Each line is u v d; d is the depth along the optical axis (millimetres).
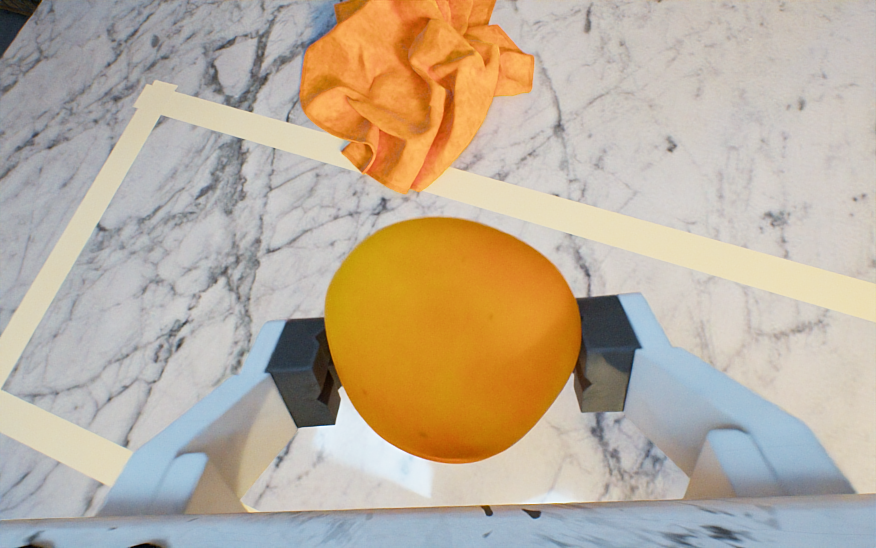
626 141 433
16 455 415
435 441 75
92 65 548
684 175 416
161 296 445
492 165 443
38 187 504
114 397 420
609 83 454
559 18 485
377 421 79
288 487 378
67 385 430
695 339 374
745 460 59
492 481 361
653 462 351
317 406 92
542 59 472
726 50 449
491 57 438
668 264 394
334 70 493
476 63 428
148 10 564
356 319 76
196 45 537
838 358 357
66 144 517
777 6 457
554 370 73
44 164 512
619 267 399
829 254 381
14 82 556
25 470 410
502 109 461
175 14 557
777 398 354
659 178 419
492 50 441
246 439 84
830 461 58
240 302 433
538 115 453
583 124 444
